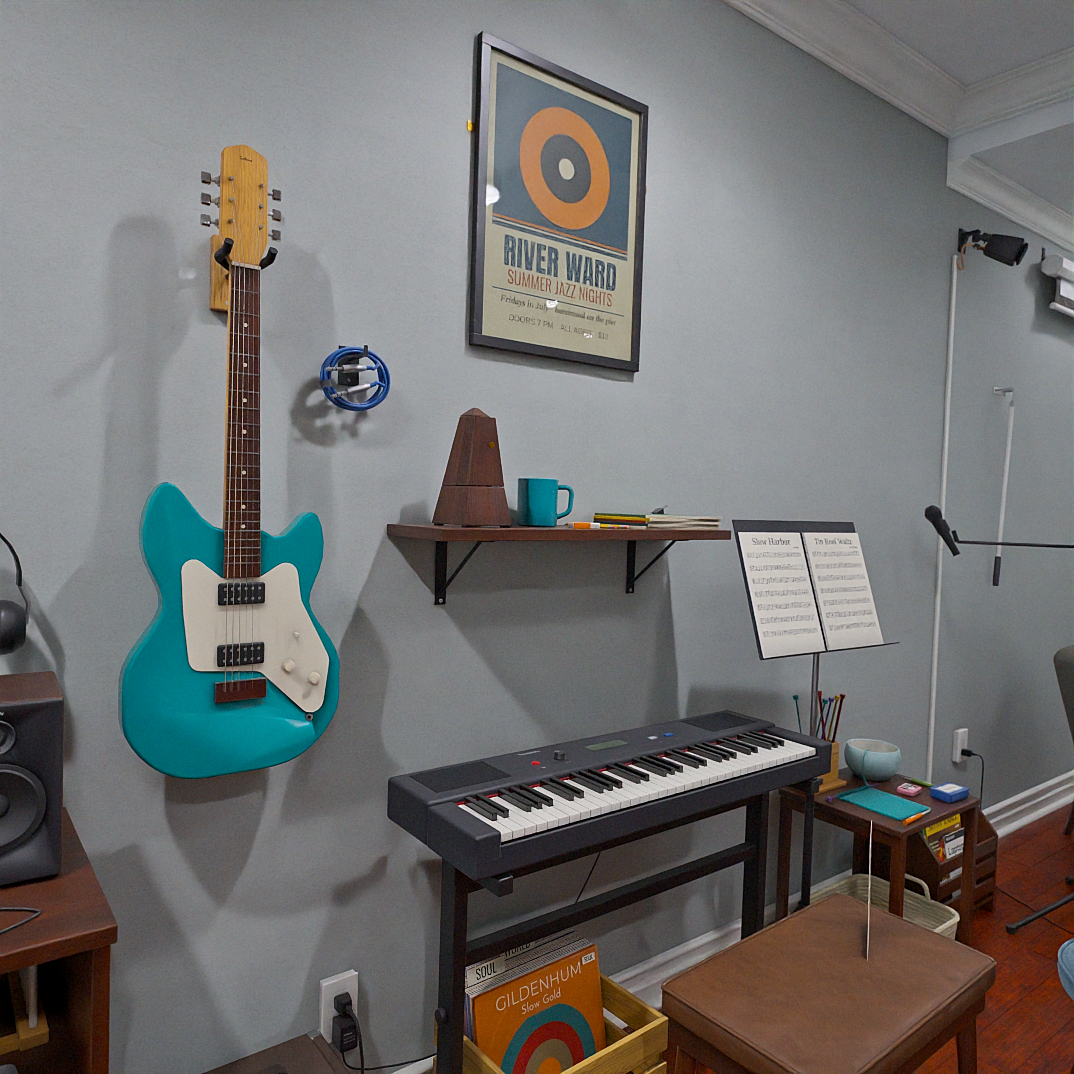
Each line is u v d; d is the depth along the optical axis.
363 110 1.463
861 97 2.405
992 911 2.548
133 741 1.180
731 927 2.194
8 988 1.092
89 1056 0.877
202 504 1.328
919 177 2.623
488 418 1.487
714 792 1.569
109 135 1.221
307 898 1.471
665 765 1.597
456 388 1.609
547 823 1.332
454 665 1.637
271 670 1.293
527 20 1.670
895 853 1.977
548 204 1.714
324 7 1.411
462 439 1.490
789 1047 1.201
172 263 1.283
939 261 2.726
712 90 2.015
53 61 1.173
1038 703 3.392
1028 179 2.849
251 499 1.260
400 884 1.586
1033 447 3.243
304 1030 1.479
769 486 2.228
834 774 2.273
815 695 1.930
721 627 2.134
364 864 1.537
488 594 1.679
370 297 1.489
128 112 1.235
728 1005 1.297
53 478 1.198
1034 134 2.513
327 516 1.459
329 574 1.467
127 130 1.235
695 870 1.755
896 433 2.613
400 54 1.502
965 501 2.918
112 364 1.238
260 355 1.373
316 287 1.426
